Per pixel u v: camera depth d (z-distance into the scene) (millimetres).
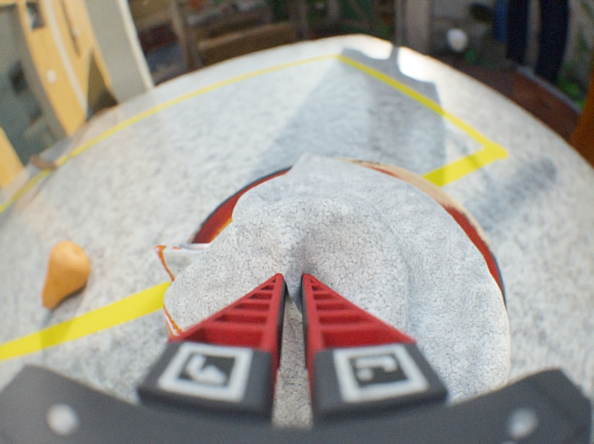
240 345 78
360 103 504
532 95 1831
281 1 3937
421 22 2936
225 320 89
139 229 346
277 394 111
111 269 304
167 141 503
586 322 158
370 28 4013
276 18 4175
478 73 2904
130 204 387
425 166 360
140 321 253
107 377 206
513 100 2123
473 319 119
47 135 1889
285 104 532
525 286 218
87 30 2196
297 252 134
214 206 356
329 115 480
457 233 160
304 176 225
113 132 613
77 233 361
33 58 1107
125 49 735
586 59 1718
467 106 480
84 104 2154
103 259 317
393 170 284
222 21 3469
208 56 2551
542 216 271
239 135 470
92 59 2413
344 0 4006
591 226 236
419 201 186
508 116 451
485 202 303
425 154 379
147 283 285
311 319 85
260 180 297
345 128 444
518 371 162
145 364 219
